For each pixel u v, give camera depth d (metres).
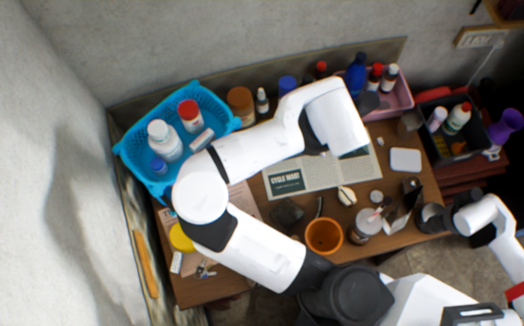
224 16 0.826
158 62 0.922
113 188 0.975
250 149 0.545
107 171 0.955
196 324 1.558
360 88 1.122
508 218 0.868
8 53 0.529
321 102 0.560
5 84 0.509
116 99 1.014
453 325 0.519
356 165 1.215
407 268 1.952
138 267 1.010
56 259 0.591
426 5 0.926
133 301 0.920
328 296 0.587
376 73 1.100
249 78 1.109
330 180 1.211
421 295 0.640
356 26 0.977
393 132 1.227
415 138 1.227
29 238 0.520
